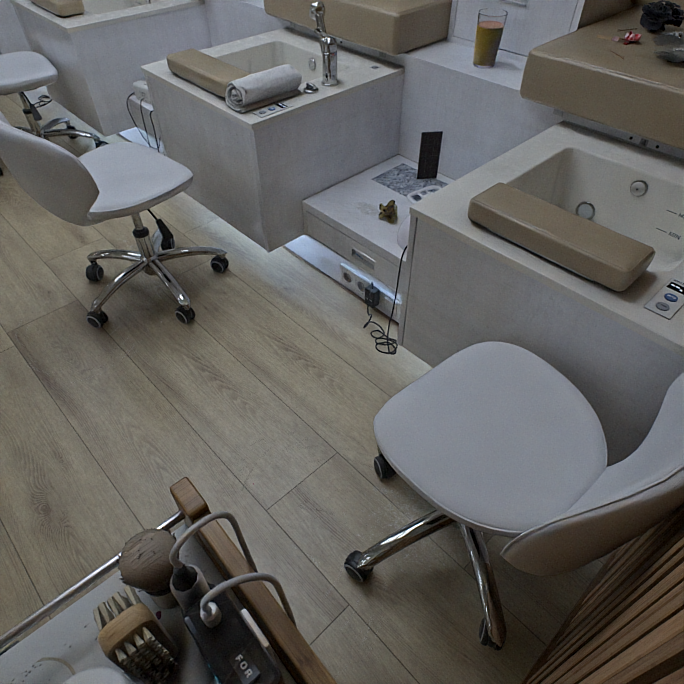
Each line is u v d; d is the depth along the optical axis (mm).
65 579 1209
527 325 1112
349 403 1559
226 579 450
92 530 1290
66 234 2182
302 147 1673
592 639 695
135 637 339
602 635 622
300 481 1380
